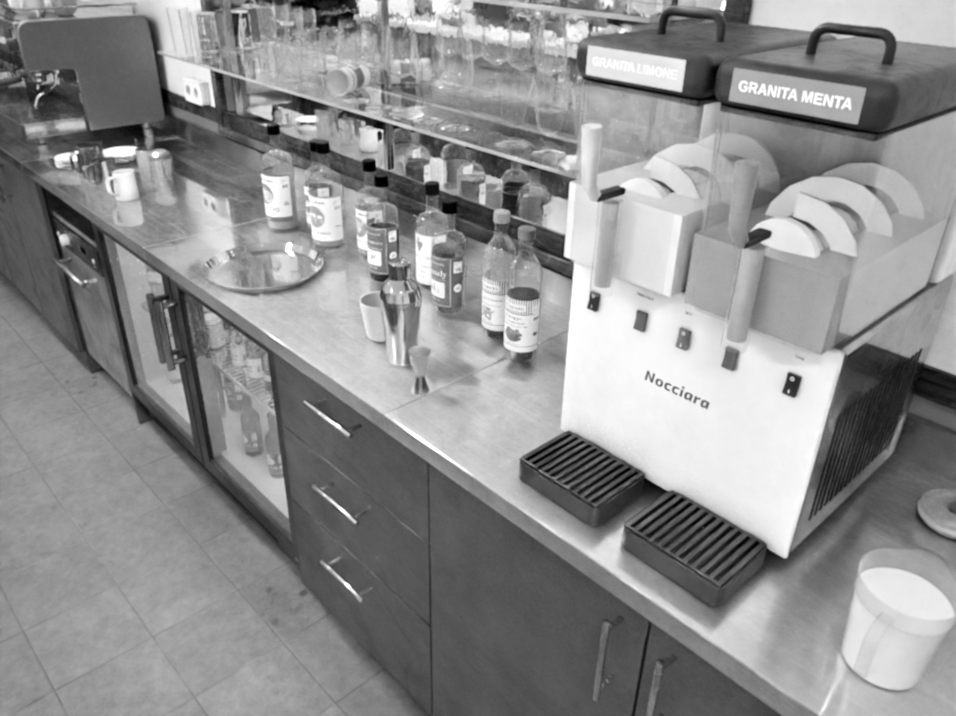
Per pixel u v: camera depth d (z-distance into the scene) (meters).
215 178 2.718
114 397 3.129
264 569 2.325
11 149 2.991
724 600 1.055
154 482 2.668
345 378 1.561
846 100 0.801
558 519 1.206
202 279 1.968
